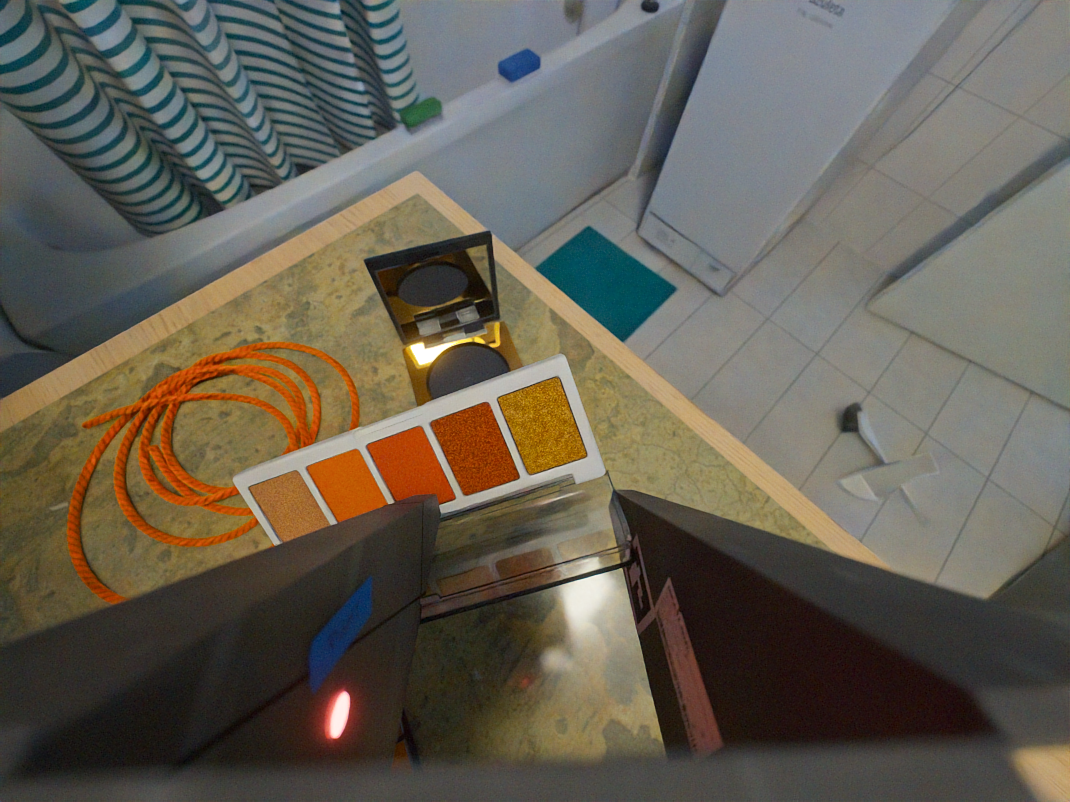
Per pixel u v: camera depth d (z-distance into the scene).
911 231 1.332
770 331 1.320
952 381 1.278
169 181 0.673
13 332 0.572
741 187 1.055
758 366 1.263
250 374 0.238
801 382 1.247
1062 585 0.916
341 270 0.279
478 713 0.182
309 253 0.286
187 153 0.613
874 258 1.461
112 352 0.247
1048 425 1.231
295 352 0.251
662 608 0.075
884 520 1.085
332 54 0.683
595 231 1.449
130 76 0.517
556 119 1.036
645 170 1.583
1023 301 1.103
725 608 0.052
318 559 0.053
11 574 0.195
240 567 0.050
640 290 1.348
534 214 1.268
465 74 1.395
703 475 0.233
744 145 0.984
